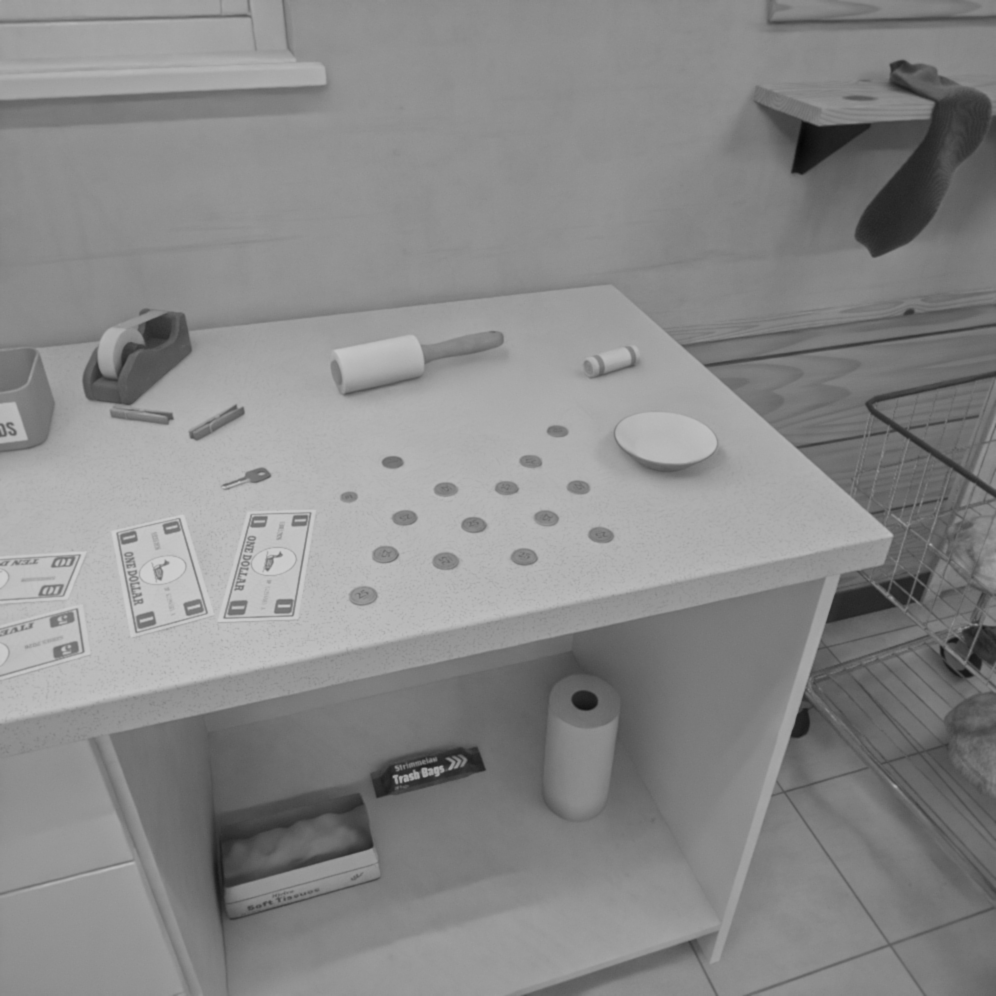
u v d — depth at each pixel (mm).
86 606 745
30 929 823
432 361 1129
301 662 701
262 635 720
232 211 1135
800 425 1653
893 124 1363
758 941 1420
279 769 1535
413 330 1204
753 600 1078
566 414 1023
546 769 1444
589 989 1355
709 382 1094
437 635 731
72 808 753
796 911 1462
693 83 1229
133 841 828
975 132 1214
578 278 1343
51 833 762
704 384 1089
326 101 1097
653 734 1449
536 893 1355
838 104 1156
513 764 1552
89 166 1056
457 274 1279
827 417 1664
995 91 1249
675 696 1342
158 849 884
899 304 1554
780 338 1523
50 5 1021
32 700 660
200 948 1048
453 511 864
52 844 770
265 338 1176
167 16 1083
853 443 1725
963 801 1643
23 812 739
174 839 998
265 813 1463
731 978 1371
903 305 1558
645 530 844
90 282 1130
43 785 729
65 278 1118
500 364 1125
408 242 1230
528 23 1119
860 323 1560
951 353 1671
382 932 1302
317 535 830
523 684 1705
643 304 1405
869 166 1392
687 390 1076
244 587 767
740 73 1242
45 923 824
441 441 970
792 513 871
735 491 900
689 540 833
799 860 1539
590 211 1288
